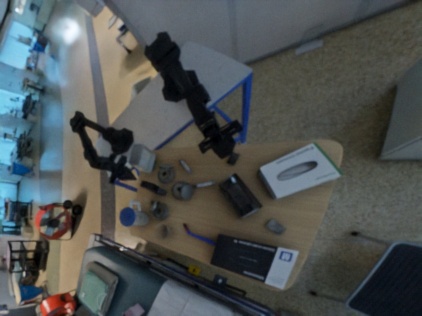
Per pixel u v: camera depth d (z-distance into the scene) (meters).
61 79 3.481
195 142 0.955
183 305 0.569
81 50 2.474
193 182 0.495
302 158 0.157
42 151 4.534
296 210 0.191
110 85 1.818
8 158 6.898
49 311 2.138
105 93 1.942
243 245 0.296
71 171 2.936
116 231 1.910
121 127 0.888
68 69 3.088
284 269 0.193
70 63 2.984
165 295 0.669
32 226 5.092
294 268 0.190
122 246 1.129
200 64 0.367
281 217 0.224
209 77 0.355
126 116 0.836
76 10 2.596
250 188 0.300
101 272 1.081
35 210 4.854
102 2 0.437
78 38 2.567
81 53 2.482
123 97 1.634
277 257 0.210
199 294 0.585
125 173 0.562
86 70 2.354
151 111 0.664
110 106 1.882
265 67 0.379
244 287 0.635
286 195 0.209
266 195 0.258
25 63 6.378
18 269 4.202
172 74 0.284
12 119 5.389
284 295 0.420
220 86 0.331
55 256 3.486
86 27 2.210
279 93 0.366
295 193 0.190
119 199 1.865
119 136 0.823
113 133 0.808
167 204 0.617
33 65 7.255
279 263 0.205
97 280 1.041
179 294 0.608
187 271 0.921
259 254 0.253
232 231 0.361
